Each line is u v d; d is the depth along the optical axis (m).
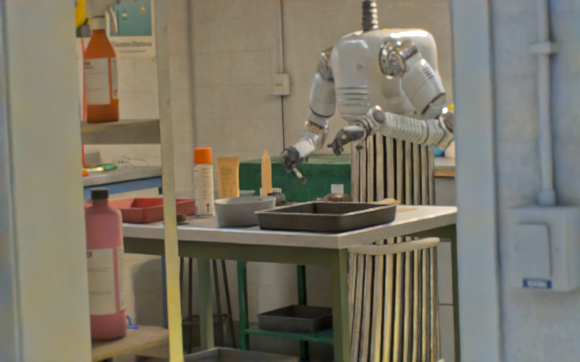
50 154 2.734
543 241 1.899
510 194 1.988
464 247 2.029
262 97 8.145
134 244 5.215
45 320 2.729
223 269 8.042
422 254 5.910
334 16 7.771
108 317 3.199
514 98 1.974
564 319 1.947
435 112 5.594
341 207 4.995
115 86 3.189
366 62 5.737
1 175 2.688
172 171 3.194
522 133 1.969
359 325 5.848
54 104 2.741
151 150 8.265
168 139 3.185
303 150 5.975
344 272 4.611
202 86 8.443
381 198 5.800
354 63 5.793
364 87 5.755
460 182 2.026
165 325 7.641
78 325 2.788
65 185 2.762
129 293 8.150
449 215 5.002
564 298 1.945
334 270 4.609
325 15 7.810
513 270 1.940
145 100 8.227
